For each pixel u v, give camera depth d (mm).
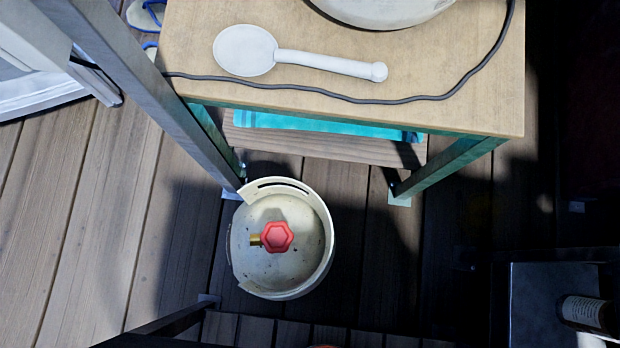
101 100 998
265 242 658
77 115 1055
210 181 1026
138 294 964
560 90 1098
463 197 1035
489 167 1054
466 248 1003
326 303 970
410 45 513
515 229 1022
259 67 498
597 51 979
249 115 820
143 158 1035
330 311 967
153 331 553
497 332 966
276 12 518
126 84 392
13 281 964
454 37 517
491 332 966
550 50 1131
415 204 1028
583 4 1059
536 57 1126
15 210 999
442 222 1019
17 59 303
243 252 742
